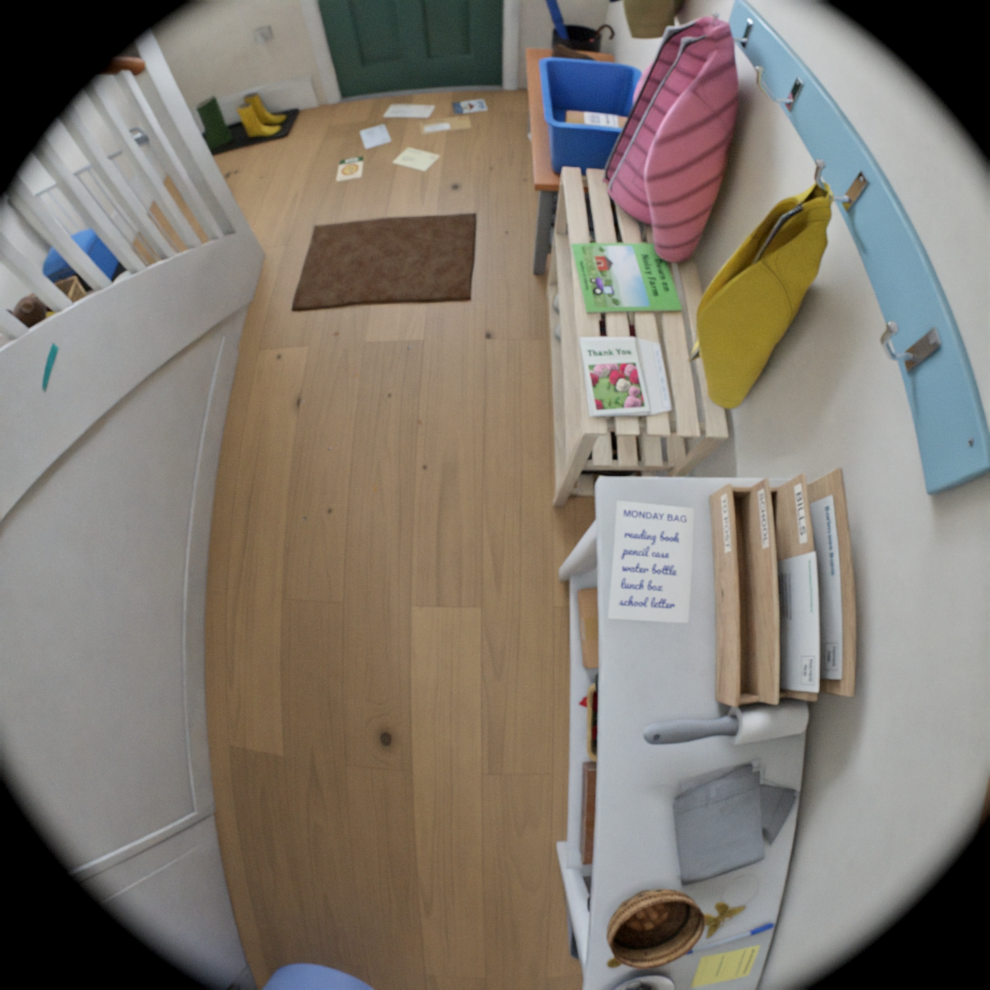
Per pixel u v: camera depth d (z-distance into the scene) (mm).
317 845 1216
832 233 541
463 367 1587
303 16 1413
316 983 963
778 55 499
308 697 1337
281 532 1455
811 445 666
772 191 679
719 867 520
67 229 1213
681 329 979
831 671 510
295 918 1132
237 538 1448
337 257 1695
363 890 1180
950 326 340
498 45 1725
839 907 394
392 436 1530
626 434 923
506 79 1925
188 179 1097
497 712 1339
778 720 544
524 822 1256
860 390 536
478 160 1835
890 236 404
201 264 1272
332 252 1701
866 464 531
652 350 964
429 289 1650
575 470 1139
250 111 1741
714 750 583
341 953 1101
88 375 845
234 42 1450
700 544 651
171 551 1235
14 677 574
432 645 1384
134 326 998
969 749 288
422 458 1514
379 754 1302
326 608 1403
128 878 704
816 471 653
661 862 542
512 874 1209
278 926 1116
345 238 1717
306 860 1199
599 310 980
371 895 1176
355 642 1381
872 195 415
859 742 480
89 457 881
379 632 1390
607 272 1005
